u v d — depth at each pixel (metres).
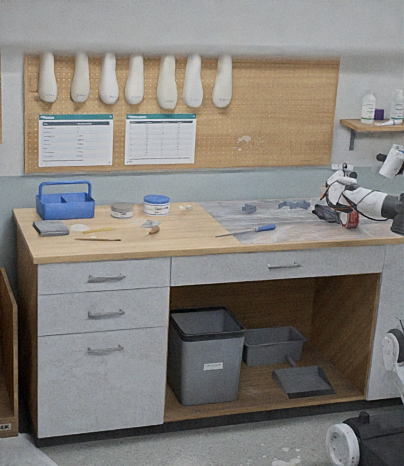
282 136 4.523
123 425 3.997
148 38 0.716
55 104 4.126
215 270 3.901
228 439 4.121
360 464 3.859
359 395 4.381
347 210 3.523
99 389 3.906
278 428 4.238
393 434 3.901
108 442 4.041
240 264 3.930
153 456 3.953
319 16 0.754
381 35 0.777
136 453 3.969
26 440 4.020
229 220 4.217
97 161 4.265
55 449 3.964
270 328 4.779
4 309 4.183
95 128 4.214
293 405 4.270
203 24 0.726
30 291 3.892
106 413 3.953
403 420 3.977
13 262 4.316
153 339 3.912
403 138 4.761
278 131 4.507
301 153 4.583
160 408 4.029
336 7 0.757
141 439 4.080
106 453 3.956
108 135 4.243
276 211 4.399
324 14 0.755
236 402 4.248
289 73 4.430
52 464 3.851
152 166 4.360
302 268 4.031
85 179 4.299
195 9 0.720
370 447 3.791
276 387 4.413
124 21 0.706
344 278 4.511
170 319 4.237
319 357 4.758
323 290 4.743
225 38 0.735
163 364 3.965
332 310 4.654
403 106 4.564
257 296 4.751
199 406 4.193
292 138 4.542
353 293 4.428
